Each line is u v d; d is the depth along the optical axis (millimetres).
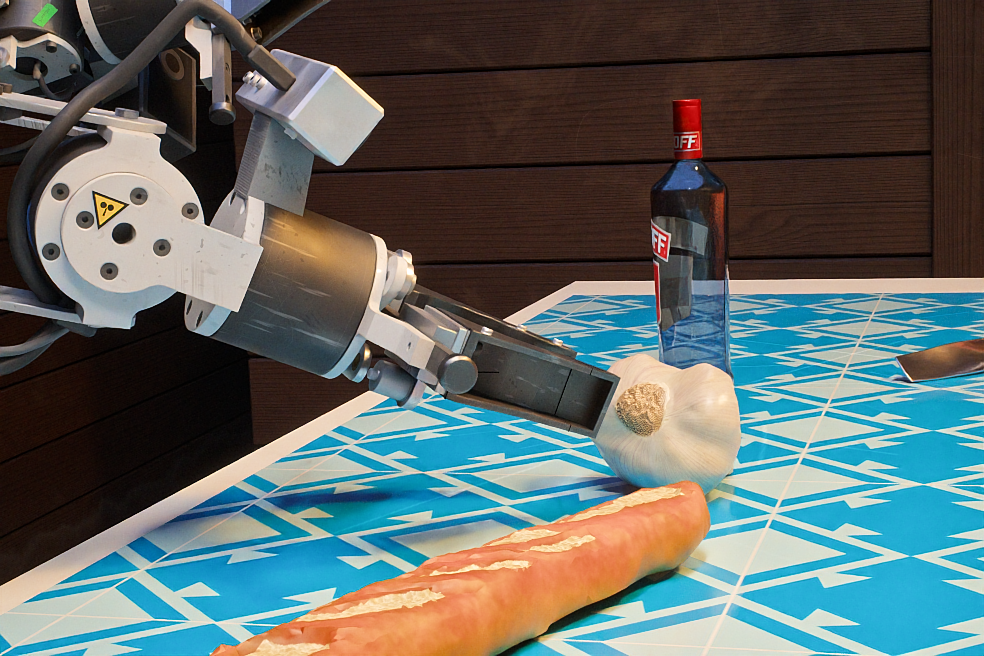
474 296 2576
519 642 523
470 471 767
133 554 653
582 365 650
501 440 829
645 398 694
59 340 3551
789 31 2411
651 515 584
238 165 2634
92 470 3686
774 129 2436
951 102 2353
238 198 628
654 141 2478
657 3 2448
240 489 751
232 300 600
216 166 4334
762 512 675
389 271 629
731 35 2431
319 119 585
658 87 2466
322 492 739
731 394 686
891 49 2384
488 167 2580
